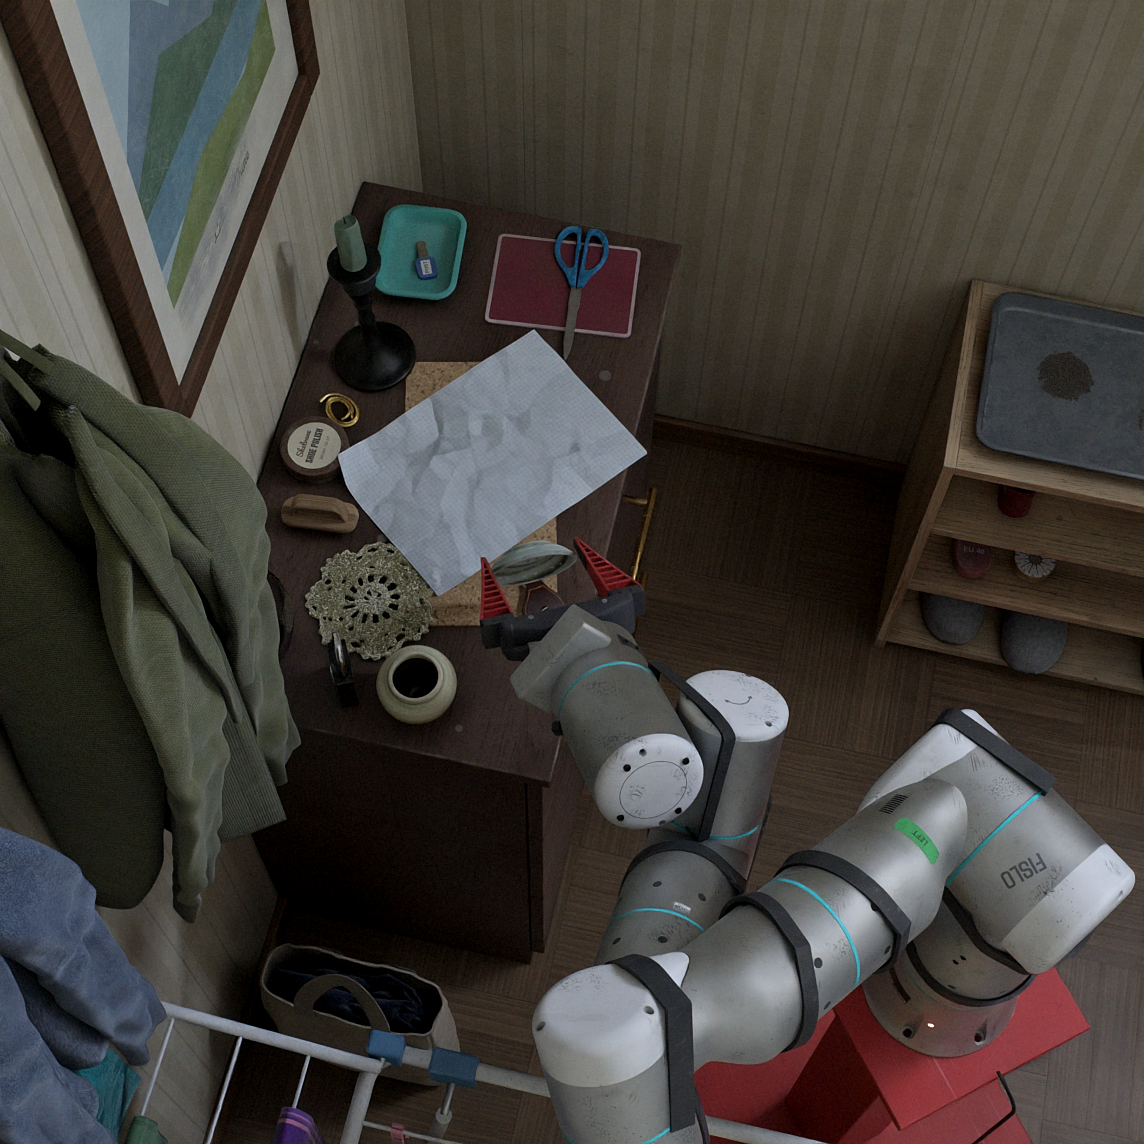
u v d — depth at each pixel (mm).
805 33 2133
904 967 1703
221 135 1625
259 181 1755
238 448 1920
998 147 2230
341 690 1856
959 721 1484
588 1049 1250
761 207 2429
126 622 1183
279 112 1781
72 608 1223
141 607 1206
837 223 2424
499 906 2362
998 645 2788
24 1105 1205
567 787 2308
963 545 2645
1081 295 2445
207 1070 2360
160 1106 2160
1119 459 2337
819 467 2950
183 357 1646
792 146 2310
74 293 1398
